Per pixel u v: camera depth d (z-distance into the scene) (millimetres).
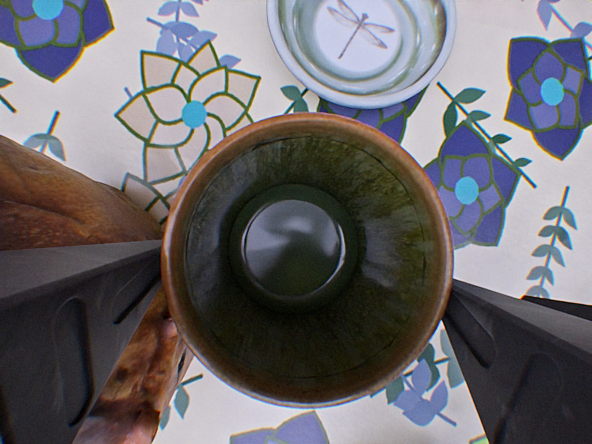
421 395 169
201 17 168
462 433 170
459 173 177
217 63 168
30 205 89
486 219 177
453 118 179
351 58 166
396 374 74
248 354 84
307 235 156
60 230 88
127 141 162
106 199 110
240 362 77
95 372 57
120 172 161
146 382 92
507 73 183
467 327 74
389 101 151
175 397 158
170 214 71
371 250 132
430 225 81
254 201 151
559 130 184
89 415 79
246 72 169
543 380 51
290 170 124
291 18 160
